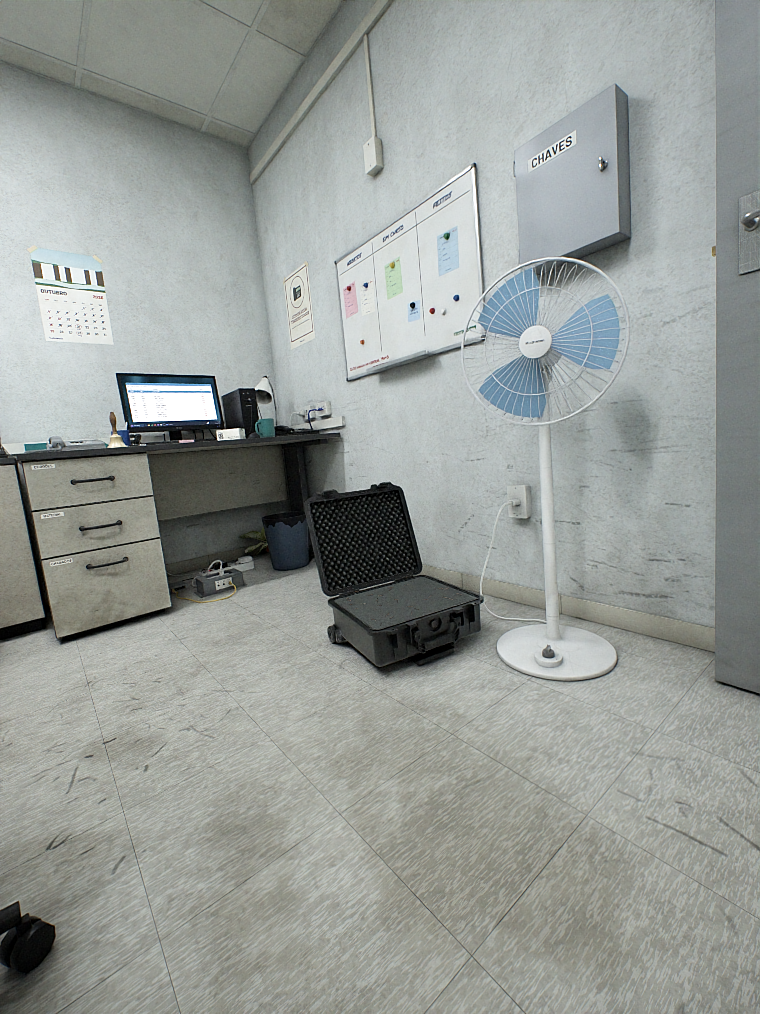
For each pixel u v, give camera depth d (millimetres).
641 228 1179
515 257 1475
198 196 2603
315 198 2296
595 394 1340
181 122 2507
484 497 1732
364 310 2108
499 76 1421
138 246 2419
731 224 905
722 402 963
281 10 1924
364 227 2035
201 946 586
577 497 1435
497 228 1511
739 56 856
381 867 674
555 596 1244
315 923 602
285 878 671
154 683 1316
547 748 894
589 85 1223
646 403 1235
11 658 1599
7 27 1878
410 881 648
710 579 1179
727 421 961
